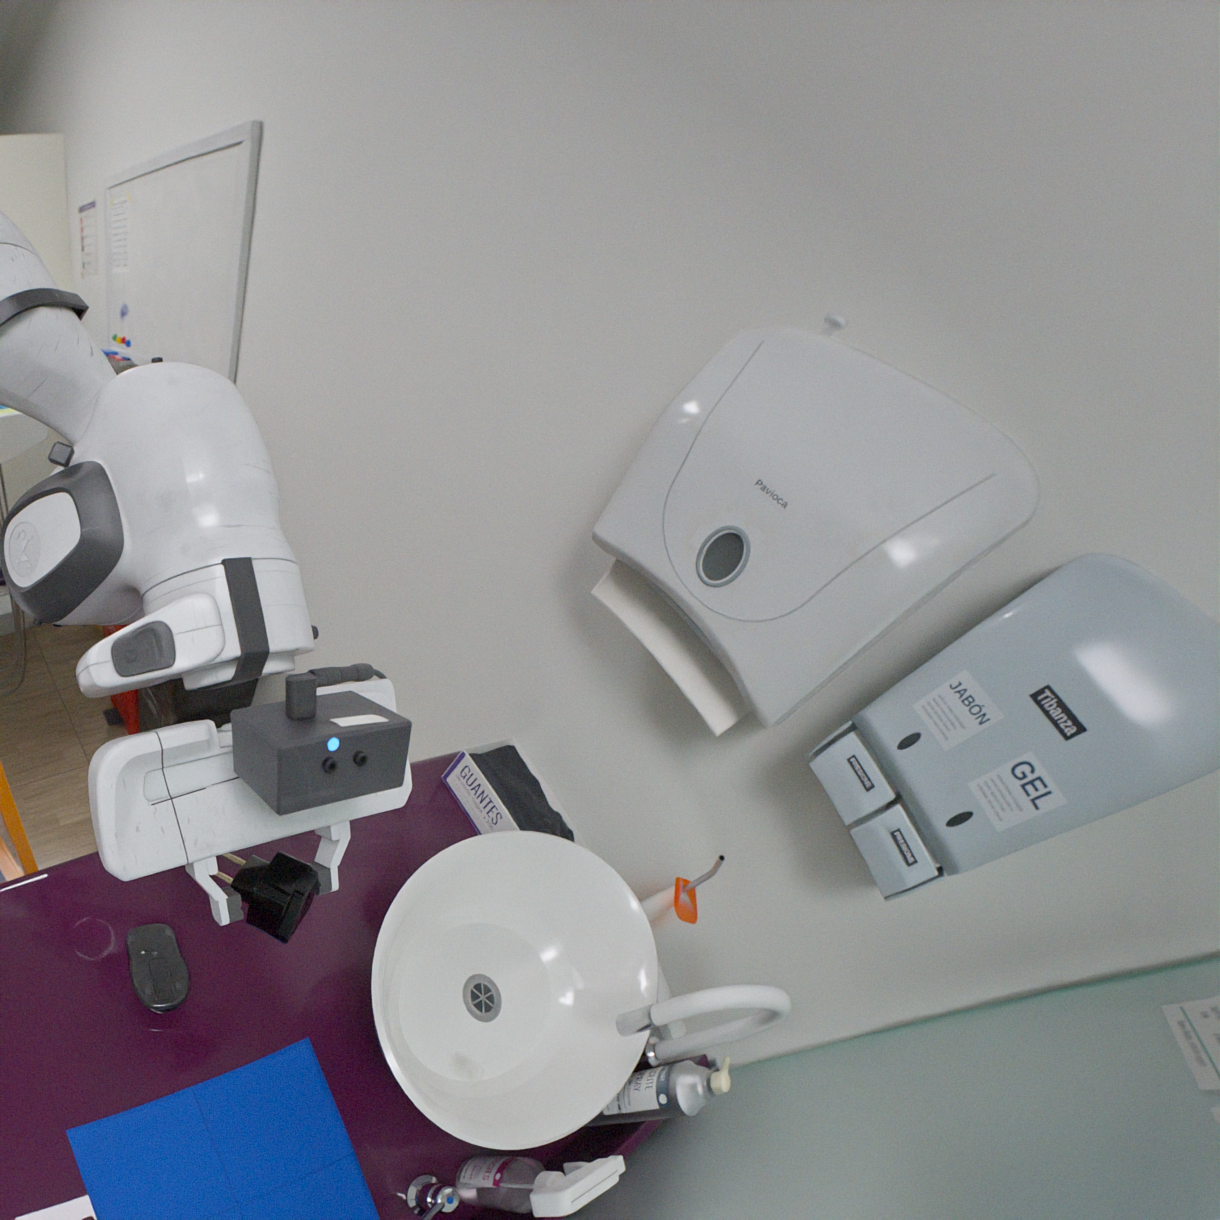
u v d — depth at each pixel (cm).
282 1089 51.9
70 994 55.6
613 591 33.4
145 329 85.5
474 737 70.4
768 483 11.5
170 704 121.1
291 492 82.2
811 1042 26.1
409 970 54.1
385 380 46.2
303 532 86.0
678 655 29.1
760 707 21.5
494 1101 45.5
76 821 171.9
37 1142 50.1
